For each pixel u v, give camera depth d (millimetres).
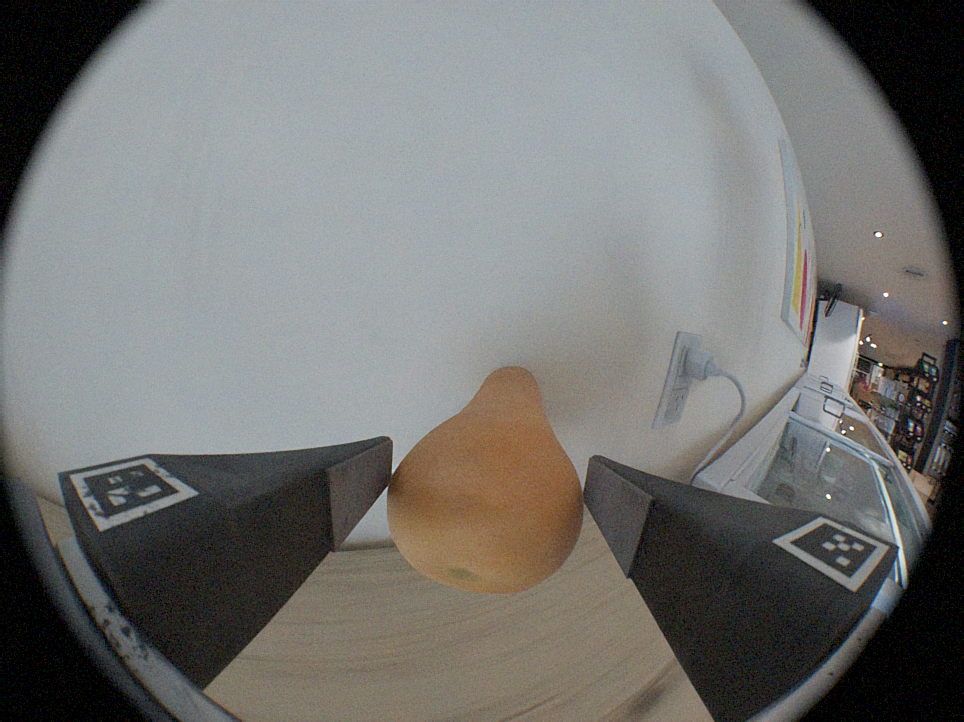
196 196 94
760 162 356
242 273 121
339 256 141
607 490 75
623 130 188
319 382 155
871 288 1134
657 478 63
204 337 119
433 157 144
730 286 341
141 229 81
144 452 107
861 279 1198
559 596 160
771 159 405
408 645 115
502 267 181
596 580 173
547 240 189
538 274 193
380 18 94
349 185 132
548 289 200
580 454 267
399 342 168
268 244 123
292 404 151
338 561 167
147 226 82
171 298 103
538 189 175
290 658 82
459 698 84
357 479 70
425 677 95
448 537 70
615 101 177
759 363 549
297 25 75
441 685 91
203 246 106
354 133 122
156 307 99
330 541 55
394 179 140
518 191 170
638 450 319
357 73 108
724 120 260
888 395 1375
